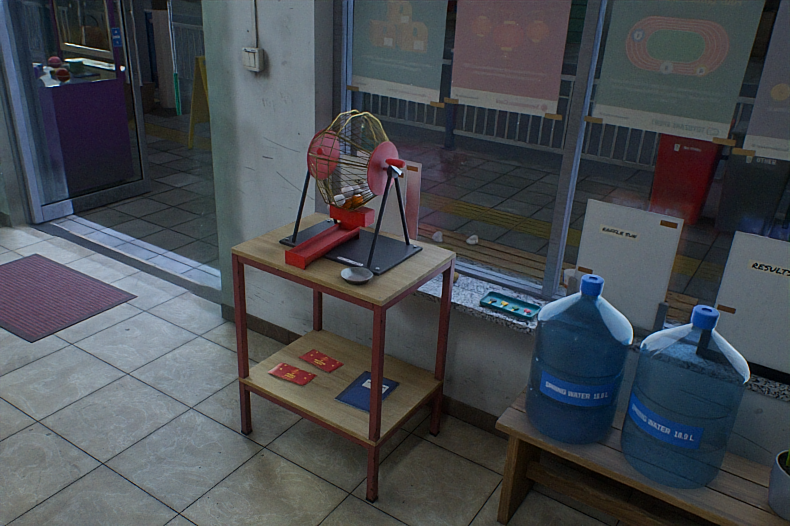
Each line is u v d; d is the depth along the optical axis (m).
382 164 2.106
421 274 2.128
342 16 2.542
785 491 1.725
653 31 1.988
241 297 2.323
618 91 2.097
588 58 2.087
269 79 2.698
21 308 3.362
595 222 2.196
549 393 1.945
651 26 1.987
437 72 2.425
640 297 2.194
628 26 2.022
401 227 2.491
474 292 2.476
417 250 2.275
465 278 2.578
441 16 2.346
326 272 2.111
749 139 1.941
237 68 2.776
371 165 2.055
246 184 2.973
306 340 2.718
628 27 2.023
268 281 3.103
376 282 2.061
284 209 2.891
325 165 2.257
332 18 2.566
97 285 3.620
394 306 2.719
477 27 2.286
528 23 2.185
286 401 2.356
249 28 2.670
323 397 2.373
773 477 1.763
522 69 2.245
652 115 2.065
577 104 2.152
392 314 2.739
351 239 2.335
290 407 2.358
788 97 1.857
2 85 3.995
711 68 1.936
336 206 2.207
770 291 1.970
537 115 2.268
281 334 3.159
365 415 2.291
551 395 1.942
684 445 1.767
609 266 2.219
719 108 1.958
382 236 2.373
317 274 2.095
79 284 3.621
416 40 2.430
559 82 2.190
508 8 2.206
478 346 2.547
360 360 2.601
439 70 2.418
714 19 1.894
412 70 2.479
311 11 2.476
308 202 2.798
